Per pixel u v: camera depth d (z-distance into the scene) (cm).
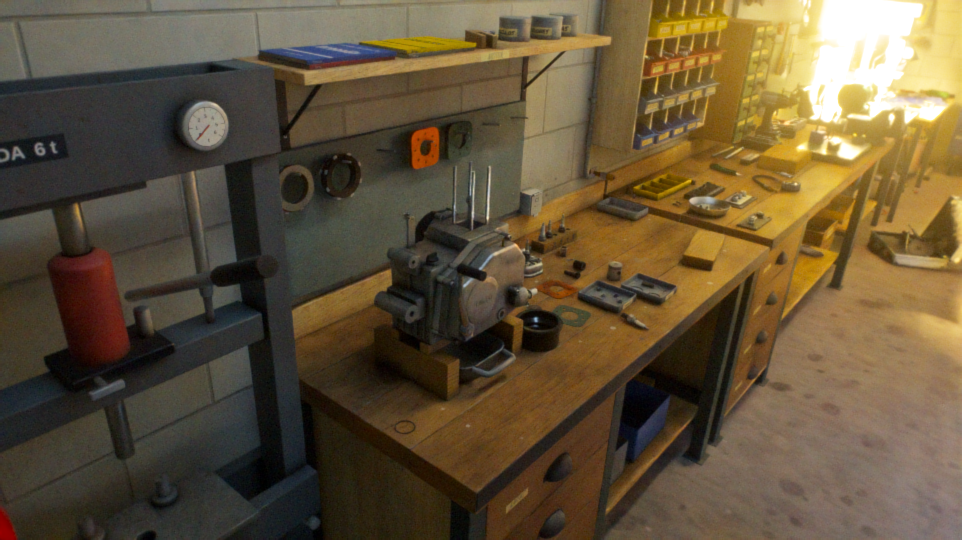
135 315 99.2
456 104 177.6
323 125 146.2
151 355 97.9
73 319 90.4
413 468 124.7
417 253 135.6
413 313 130.6
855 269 423.5
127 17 109.3
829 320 360.6
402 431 128.2
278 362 118.6
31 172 78.7
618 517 227.2
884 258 441.6
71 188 82.6
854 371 315.7
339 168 149.5
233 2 122.2
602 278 193.2
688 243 219.9
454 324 131.2
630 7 211.9
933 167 640.3
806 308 372.3
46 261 111.0
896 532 226.0
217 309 113.5
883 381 309.0
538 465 140.5
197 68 99.6
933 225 456.4
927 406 292.5
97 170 84.4
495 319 140.2
